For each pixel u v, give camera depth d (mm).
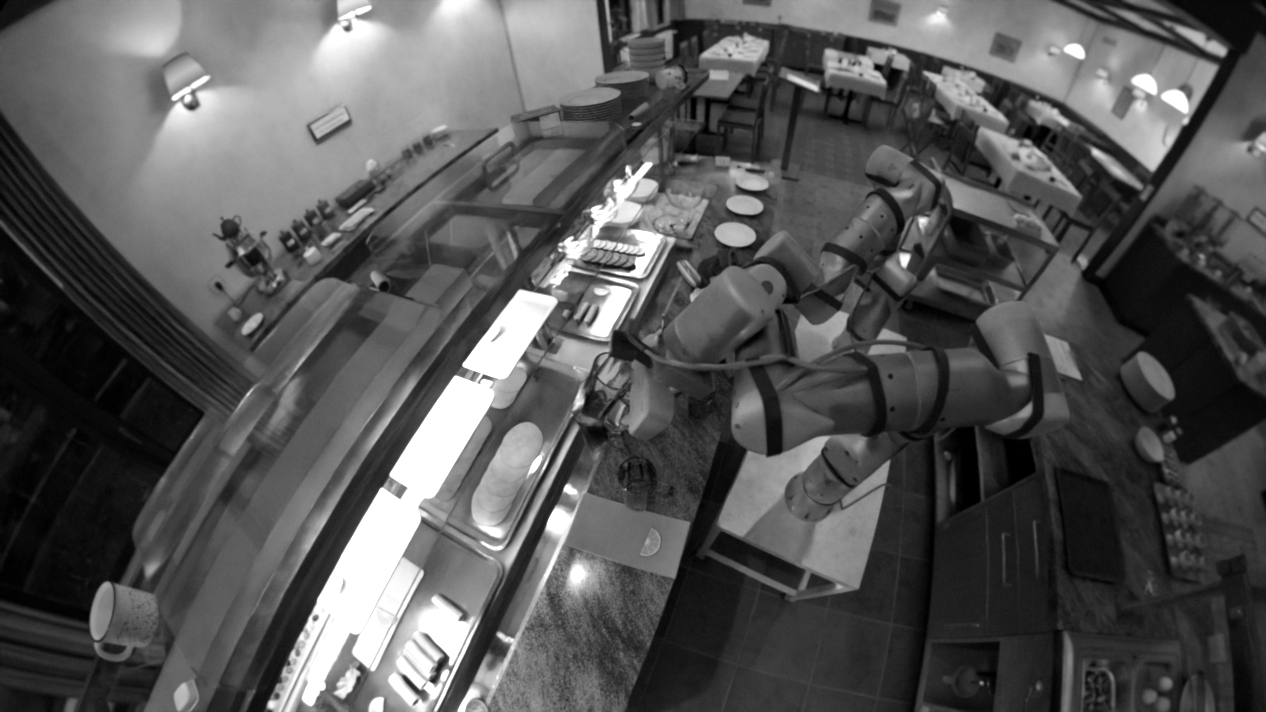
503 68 3224
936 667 1046
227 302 1646
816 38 5876
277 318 1529
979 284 2269
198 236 1375
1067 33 3476
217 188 1396
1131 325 2052
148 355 1171
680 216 1624
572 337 1156
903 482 1683
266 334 1486
